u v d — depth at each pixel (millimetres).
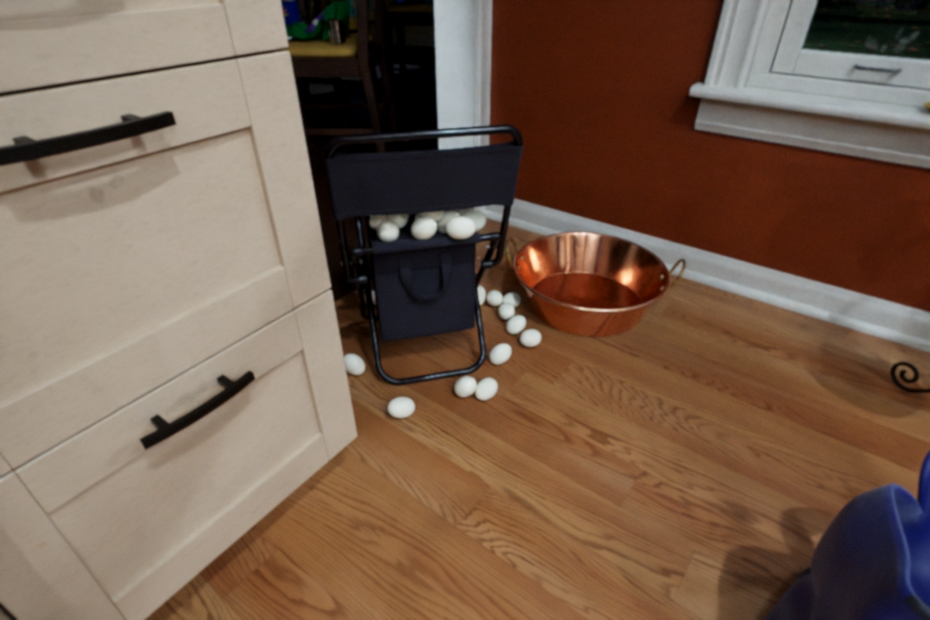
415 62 3448
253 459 721
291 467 780
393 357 1242
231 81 516
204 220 549
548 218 1741
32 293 446
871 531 554
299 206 632
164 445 600
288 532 874
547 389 1155
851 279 1317
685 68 1314
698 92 1270
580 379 1182
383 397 1133
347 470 976
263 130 561
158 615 766
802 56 1208
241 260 601
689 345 1284
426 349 1267
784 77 1227
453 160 870
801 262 1366
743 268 1449
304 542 859
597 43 1408
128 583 623
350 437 876
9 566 498
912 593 459
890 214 1210
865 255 1276
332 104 2517
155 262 522
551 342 1291
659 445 1028
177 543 662
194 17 470
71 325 479
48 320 462
